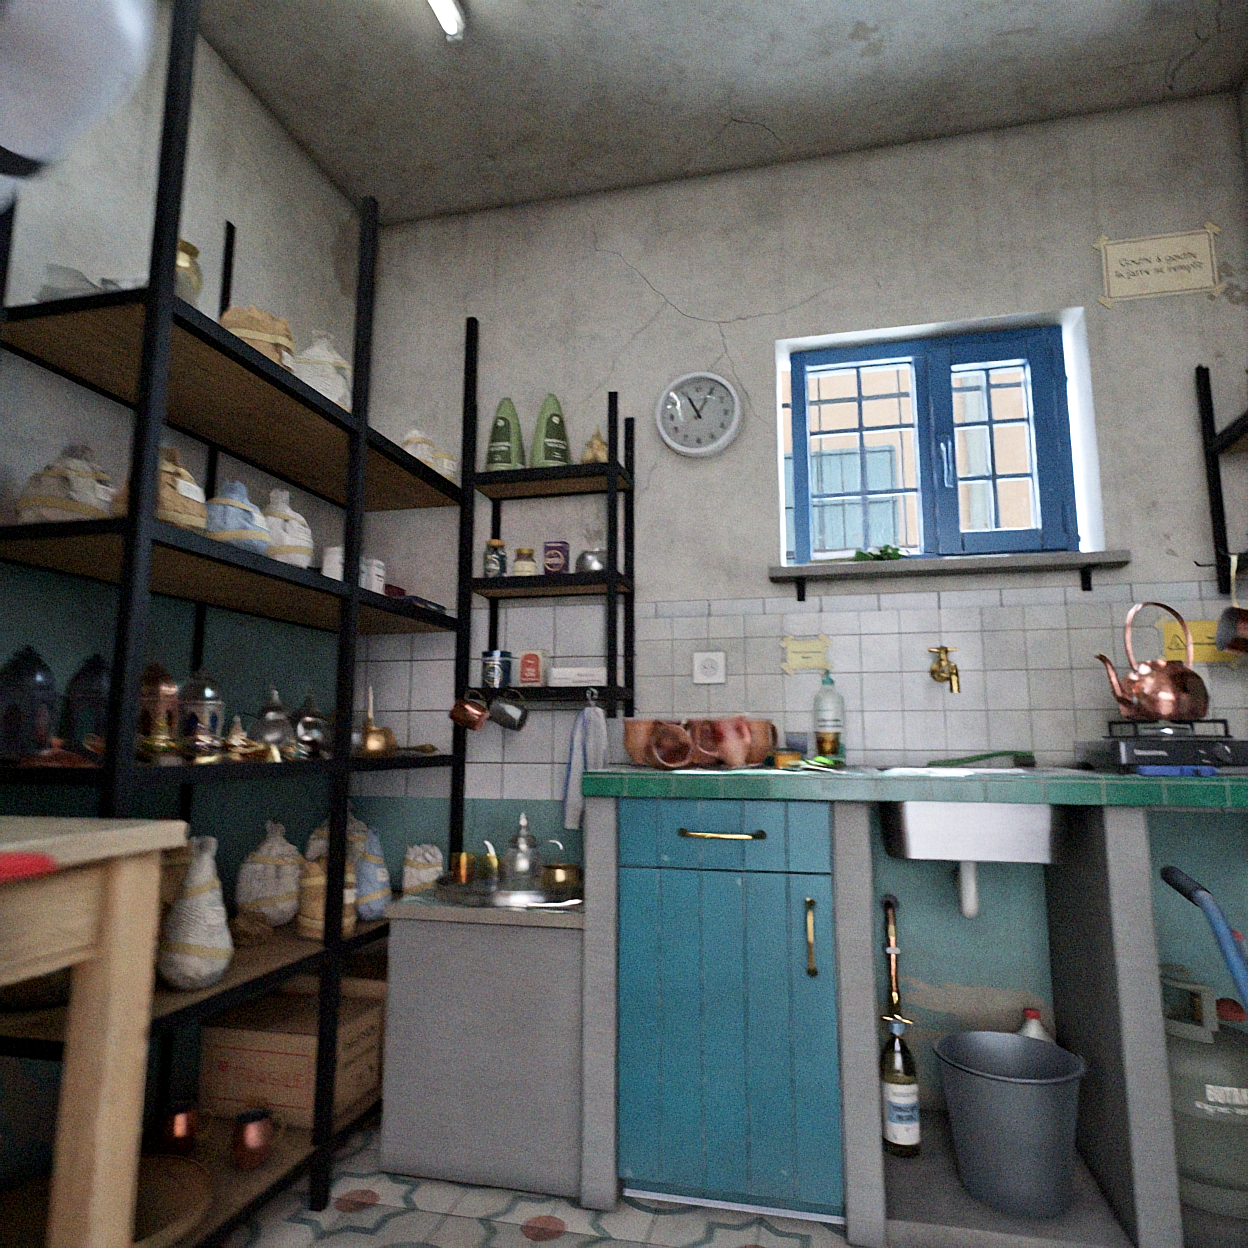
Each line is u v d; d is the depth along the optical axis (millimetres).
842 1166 1584
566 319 2536
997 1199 1571
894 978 2012
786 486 3999
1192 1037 1630
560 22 1964
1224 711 1963
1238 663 1966
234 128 2107
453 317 2632
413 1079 1809
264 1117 1645
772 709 2211
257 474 2148
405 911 1858
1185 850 1951
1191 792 1489
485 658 2277
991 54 2055
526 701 2383
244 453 2035
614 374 2472
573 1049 1737
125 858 1005
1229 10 1930
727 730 1802
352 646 1824
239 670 2058
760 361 2371
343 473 2187
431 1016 1819
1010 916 2018
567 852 2298
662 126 2297
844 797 1626
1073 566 2052
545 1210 1654
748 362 2379
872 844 2115
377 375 2668
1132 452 2103
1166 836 1965
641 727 1994
